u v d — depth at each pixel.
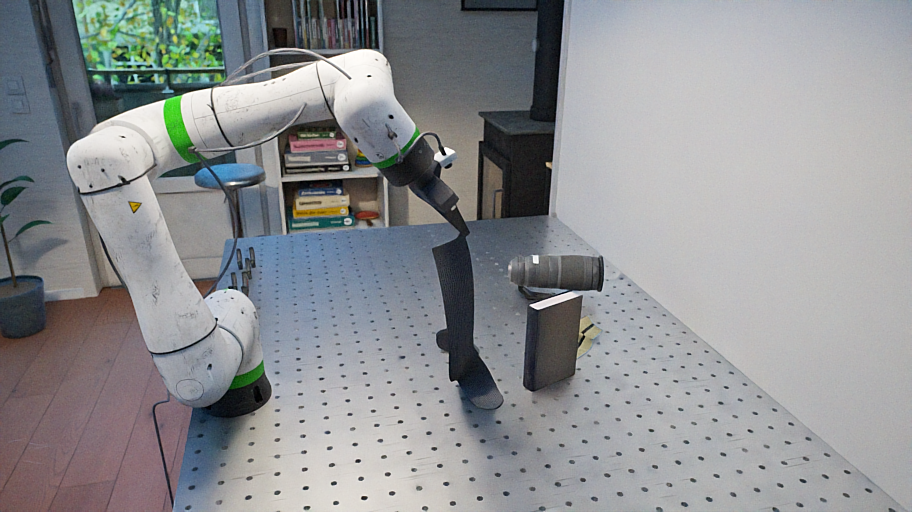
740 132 1.506
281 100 1.165
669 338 1.728
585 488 1.207
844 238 1.246
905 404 1.149
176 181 3.682
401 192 3.930
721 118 1.568
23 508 2.226
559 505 1.167
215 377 1.177
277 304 1.881
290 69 3.482
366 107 1.046
